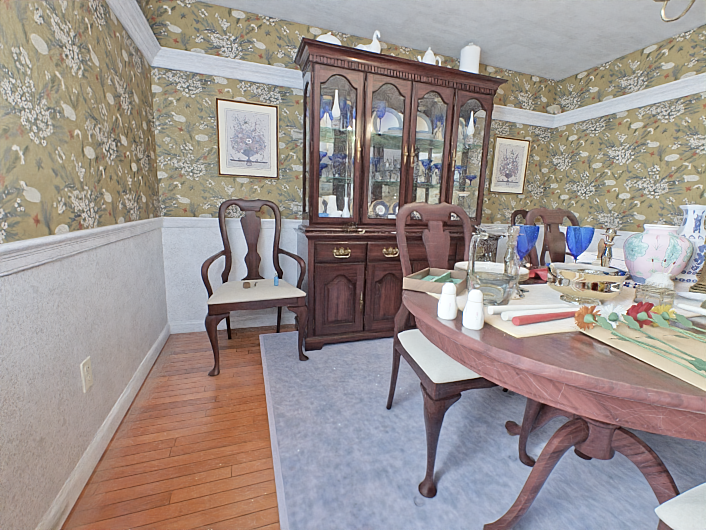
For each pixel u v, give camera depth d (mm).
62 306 1057
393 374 1522
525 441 1302
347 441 1396
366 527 1024
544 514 1091
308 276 2164
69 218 1112
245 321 2634
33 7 945
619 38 2441
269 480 1195
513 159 3219
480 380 1146
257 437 1411
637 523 1071
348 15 2274
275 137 2459
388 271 2332
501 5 2102
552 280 948
